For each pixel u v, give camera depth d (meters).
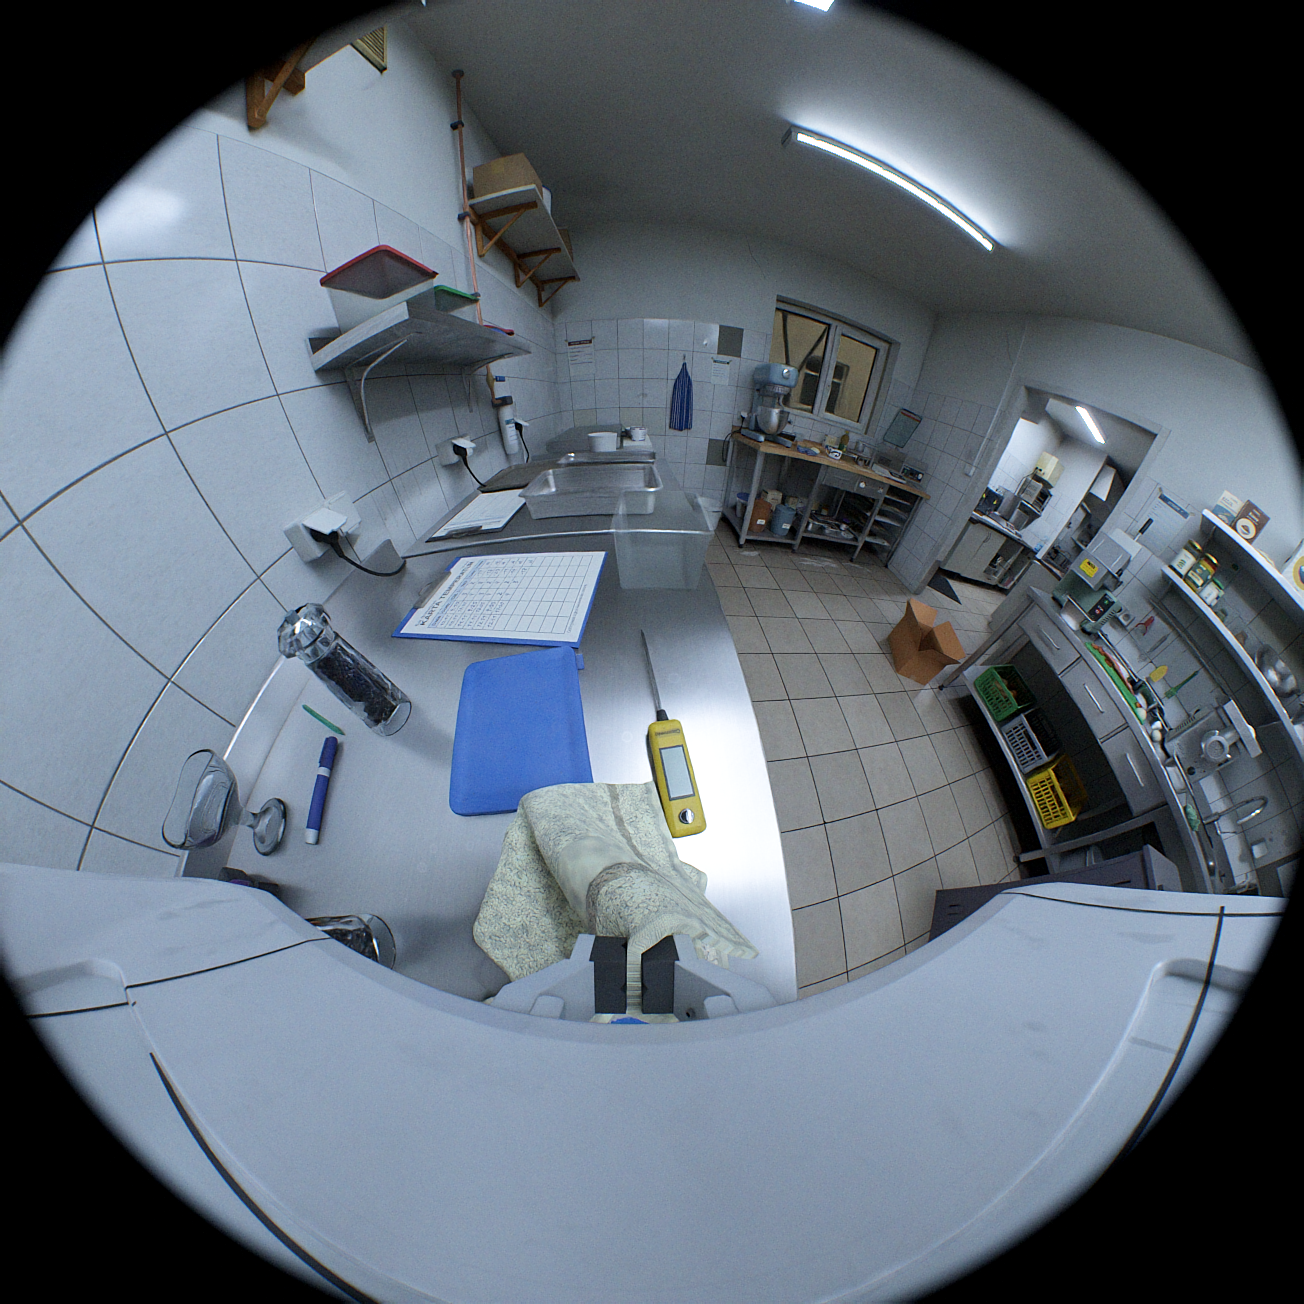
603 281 1.020
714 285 1.008
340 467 0.325
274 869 0.132
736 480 2.326
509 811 0.208
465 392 0.649
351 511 0.344
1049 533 1.312
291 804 0.183
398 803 0.209
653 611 0.373
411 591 0.433
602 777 0.237
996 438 0.744
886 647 1.502
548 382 1.434
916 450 1.507
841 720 1.191
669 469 0.874
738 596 1.793
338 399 0.260
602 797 0.207
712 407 1.810
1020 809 0.671
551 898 0.156
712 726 0.267
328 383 0.224
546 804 0.161
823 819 0.910
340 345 0.172
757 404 1.593
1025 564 1.791
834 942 0.598
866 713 1.204
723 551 2.180
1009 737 0.764
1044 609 0.539
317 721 0.258
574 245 0.775
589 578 0.417
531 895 0.155
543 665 0.307
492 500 0.711
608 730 0.267
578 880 0.093
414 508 0.573
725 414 1.846
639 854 0.164
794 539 2.139
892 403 1.420
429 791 0.220
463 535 0.555
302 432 0.220
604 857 0.101
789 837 0.884
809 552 2.261
